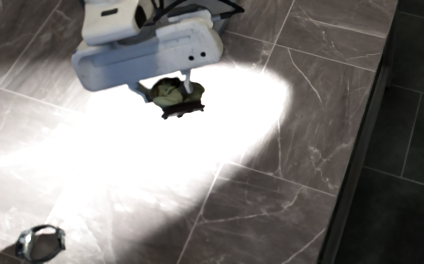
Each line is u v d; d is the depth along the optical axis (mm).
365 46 1108
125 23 572
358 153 1482
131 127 1020
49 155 992
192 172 969
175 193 949
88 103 1049
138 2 601
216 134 1009
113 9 589
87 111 1040
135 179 964
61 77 1082
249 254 891
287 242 900
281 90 1056
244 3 1174
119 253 896
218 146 995
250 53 1104
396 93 1810
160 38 659
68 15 1166
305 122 1018
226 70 1083
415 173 1659
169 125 1020
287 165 973
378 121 1756
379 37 1119
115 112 1037
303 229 911
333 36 1123
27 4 1185
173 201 942
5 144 1006
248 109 1035
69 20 1159
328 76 1071
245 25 1143
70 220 927
